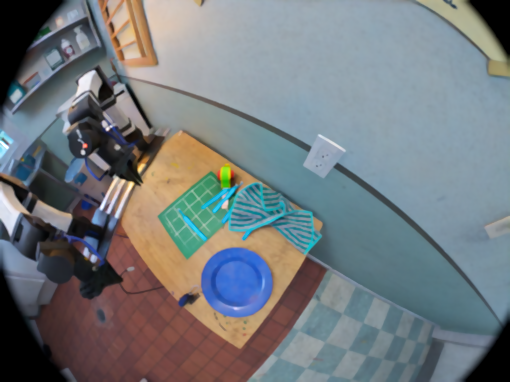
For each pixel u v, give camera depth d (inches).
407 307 27.56
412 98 4.69
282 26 5.72
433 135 4.95
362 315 33.53
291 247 18.10
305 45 6.20
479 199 3.64
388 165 8.75
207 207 19.51
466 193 4.51
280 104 11.07
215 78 12.32
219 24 6.98
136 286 31.45
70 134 4.23
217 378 20.27
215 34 7.92
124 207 17.41
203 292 13.49
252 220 18.72
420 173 7.05
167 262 15.15
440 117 4.02
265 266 15.92
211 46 9.15
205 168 22.82
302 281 40.07
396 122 6.35
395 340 25.68
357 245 20.12
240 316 12.61
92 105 5.81
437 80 2.99
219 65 10.69
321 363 24.86
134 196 18.81
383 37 3.44
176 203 19.20
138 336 22.23
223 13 6.02
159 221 17.63
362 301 36.29
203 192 20.56
